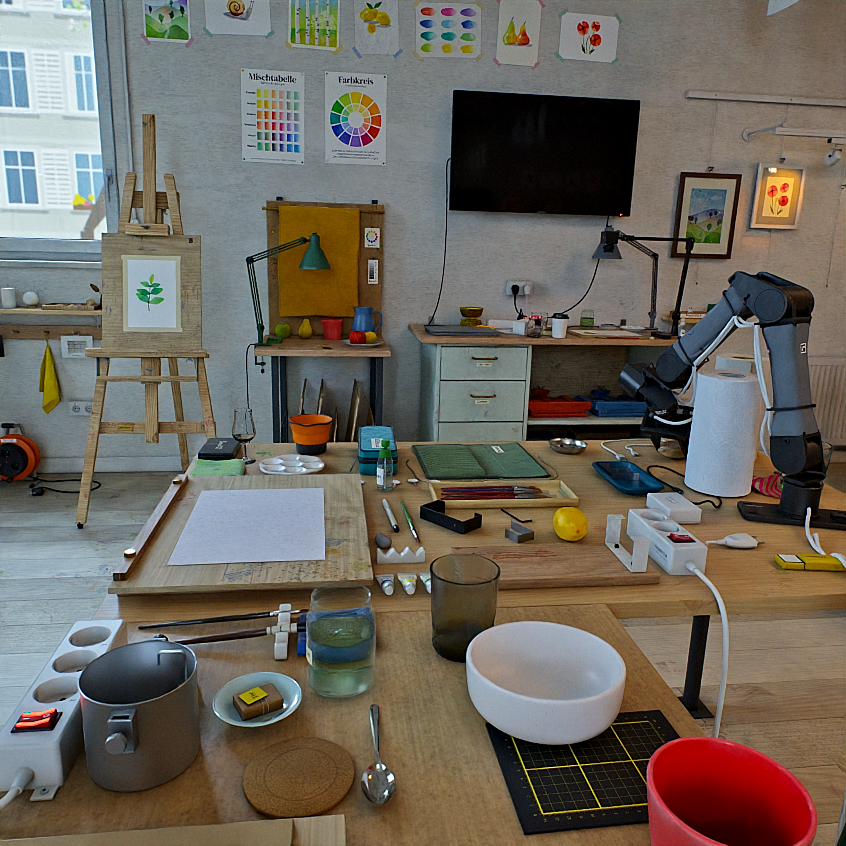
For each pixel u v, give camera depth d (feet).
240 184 11.352
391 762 2.061
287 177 11.417
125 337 9.633
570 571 3.210
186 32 10.744
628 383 4.899
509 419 10.958
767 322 3.963
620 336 10.958
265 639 2.685
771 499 4.401
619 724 2.240
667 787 1.700
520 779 1.995
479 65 11.387
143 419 12.032
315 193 11.528
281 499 3.906
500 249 12.122
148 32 10.680
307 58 11.045
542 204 11.697
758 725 6.019
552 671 2.474
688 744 1.720
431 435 11.130
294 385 12.222
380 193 11.657
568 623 2.862
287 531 3.473
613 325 12.083
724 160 12.252
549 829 1.825
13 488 11.217
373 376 12.208
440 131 11.548
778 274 12.868
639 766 2.059
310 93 11.168
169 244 9.677
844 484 12.561
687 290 12.720
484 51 11.347
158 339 9.689
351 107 11.286
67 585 8.123
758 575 3.341
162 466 12.216
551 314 12.505
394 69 11.241
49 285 11.344
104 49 10.997
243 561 3.130
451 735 2.183
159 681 2.178
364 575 3.035
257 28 10.851
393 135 11.471
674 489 4.494
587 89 11.686
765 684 6.600
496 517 3.979
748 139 12.188
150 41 10.716
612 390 12.904
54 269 11.297
